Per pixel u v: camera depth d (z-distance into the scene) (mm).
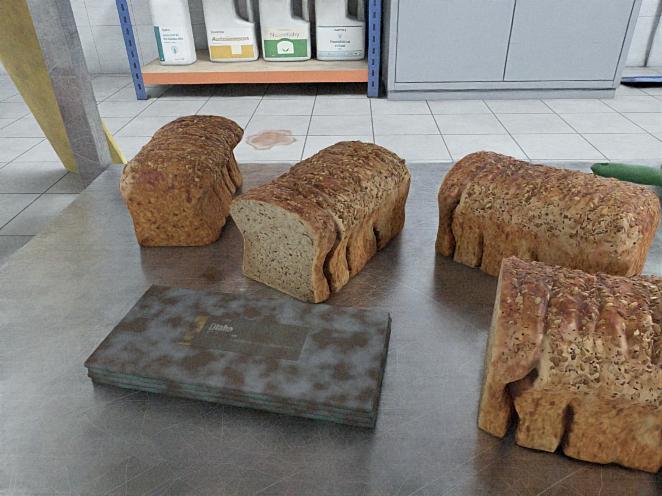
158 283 525
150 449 354
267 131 1558
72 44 700
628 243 422
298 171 523
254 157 1375
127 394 397
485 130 1522
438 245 560
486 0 1627
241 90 1986
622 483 325
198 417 377
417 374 409
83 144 763
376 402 366
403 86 1780
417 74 1757
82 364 427
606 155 1333
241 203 483
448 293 500
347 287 512
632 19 1639
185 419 375
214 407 384
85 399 394
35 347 446
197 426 370
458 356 425
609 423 321
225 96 1915
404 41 1702
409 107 1742
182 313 448
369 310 445
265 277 514
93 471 340
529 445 345
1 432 369
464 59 1724
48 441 361
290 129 1569
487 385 340
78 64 716
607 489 321
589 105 1716
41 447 357
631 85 1924
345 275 510
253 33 1918
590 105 1716
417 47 1710
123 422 374
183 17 1848
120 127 1623
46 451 354
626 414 312
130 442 359
